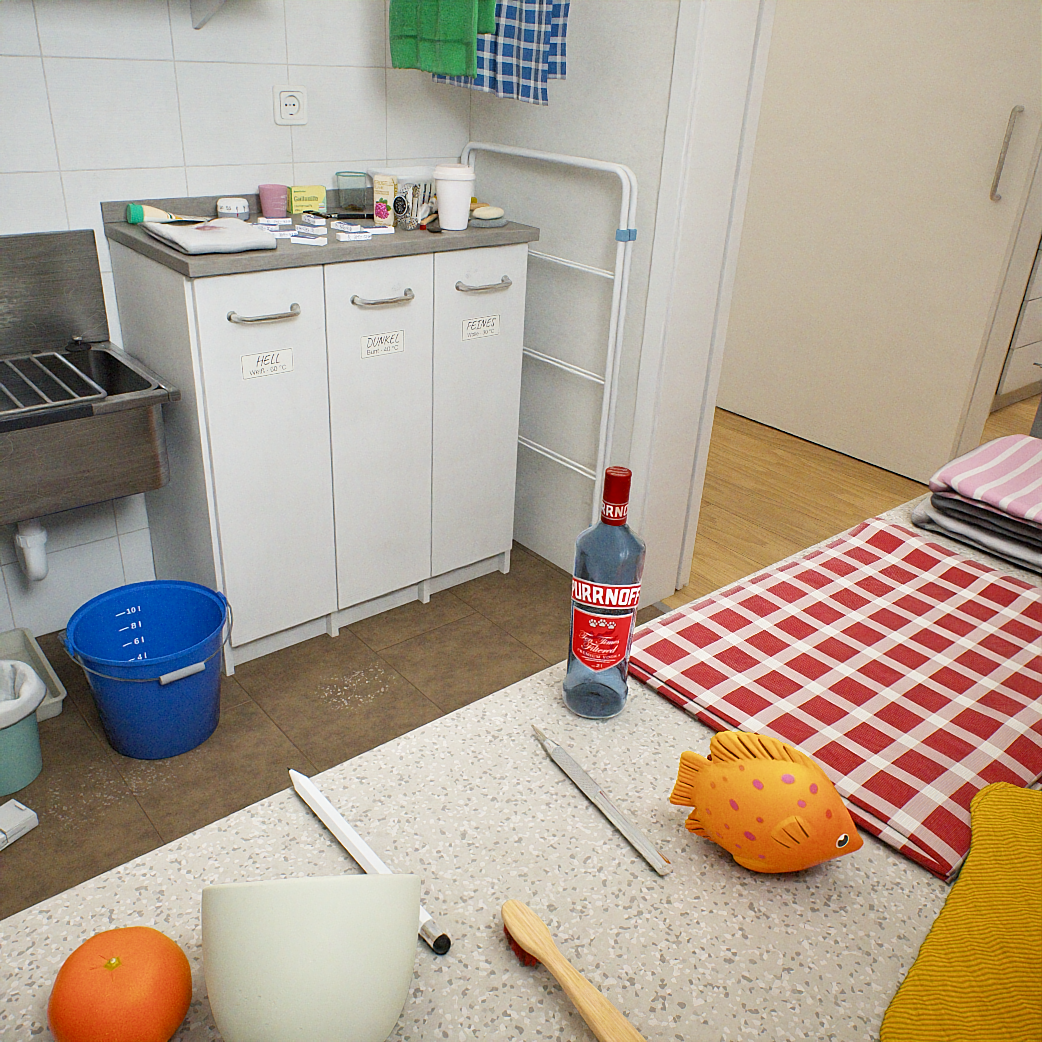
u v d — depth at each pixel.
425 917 0.424
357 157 2.225
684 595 2.468
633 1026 0.374
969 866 0.470
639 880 0.460
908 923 0.445
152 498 2.151
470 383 2.171
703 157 1.921
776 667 0.617
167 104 1.916
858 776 0.523
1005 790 0.514
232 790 1.756
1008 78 2.676
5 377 1.859
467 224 2.102
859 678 0.610
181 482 1.967
